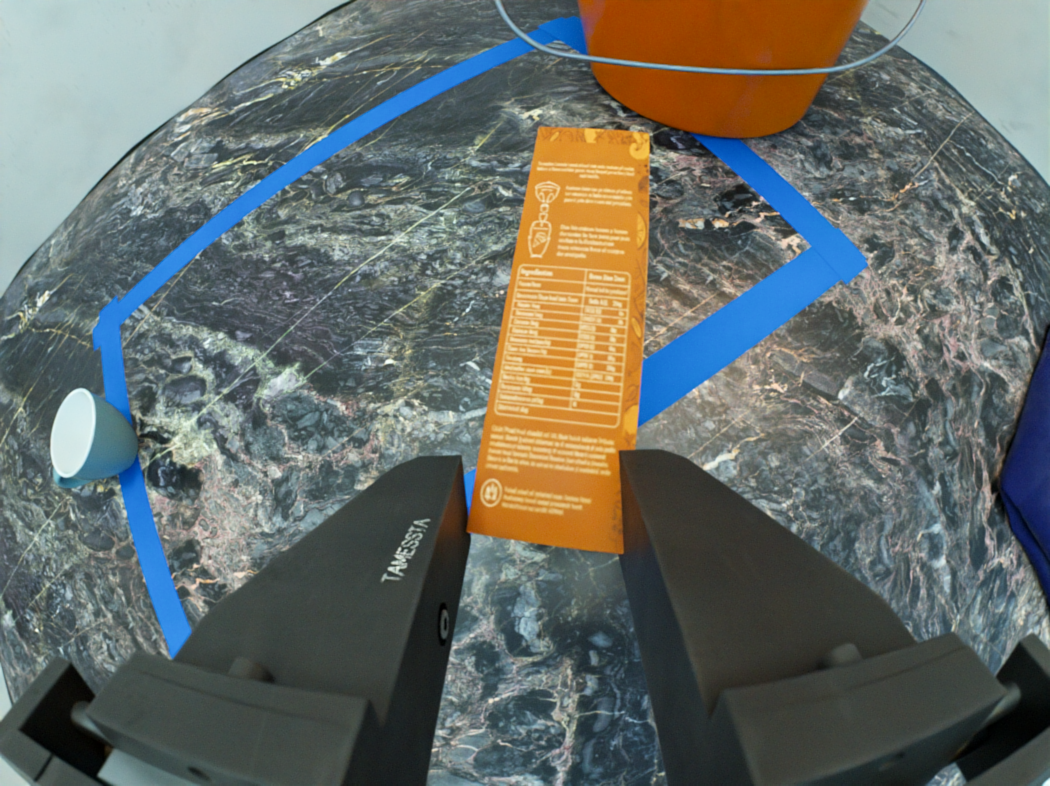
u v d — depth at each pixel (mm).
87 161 384
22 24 204
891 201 263
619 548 103
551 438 113
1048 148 230
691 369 246
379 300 285
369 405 264
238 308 301
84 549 260
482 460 113
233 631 56
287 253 309
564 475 110
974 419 211
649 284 265
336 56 391
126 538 259
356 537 80
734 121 270
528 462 112
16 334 358
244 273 311
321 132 349
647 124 305
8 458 304
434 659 71
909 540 199
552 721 200
